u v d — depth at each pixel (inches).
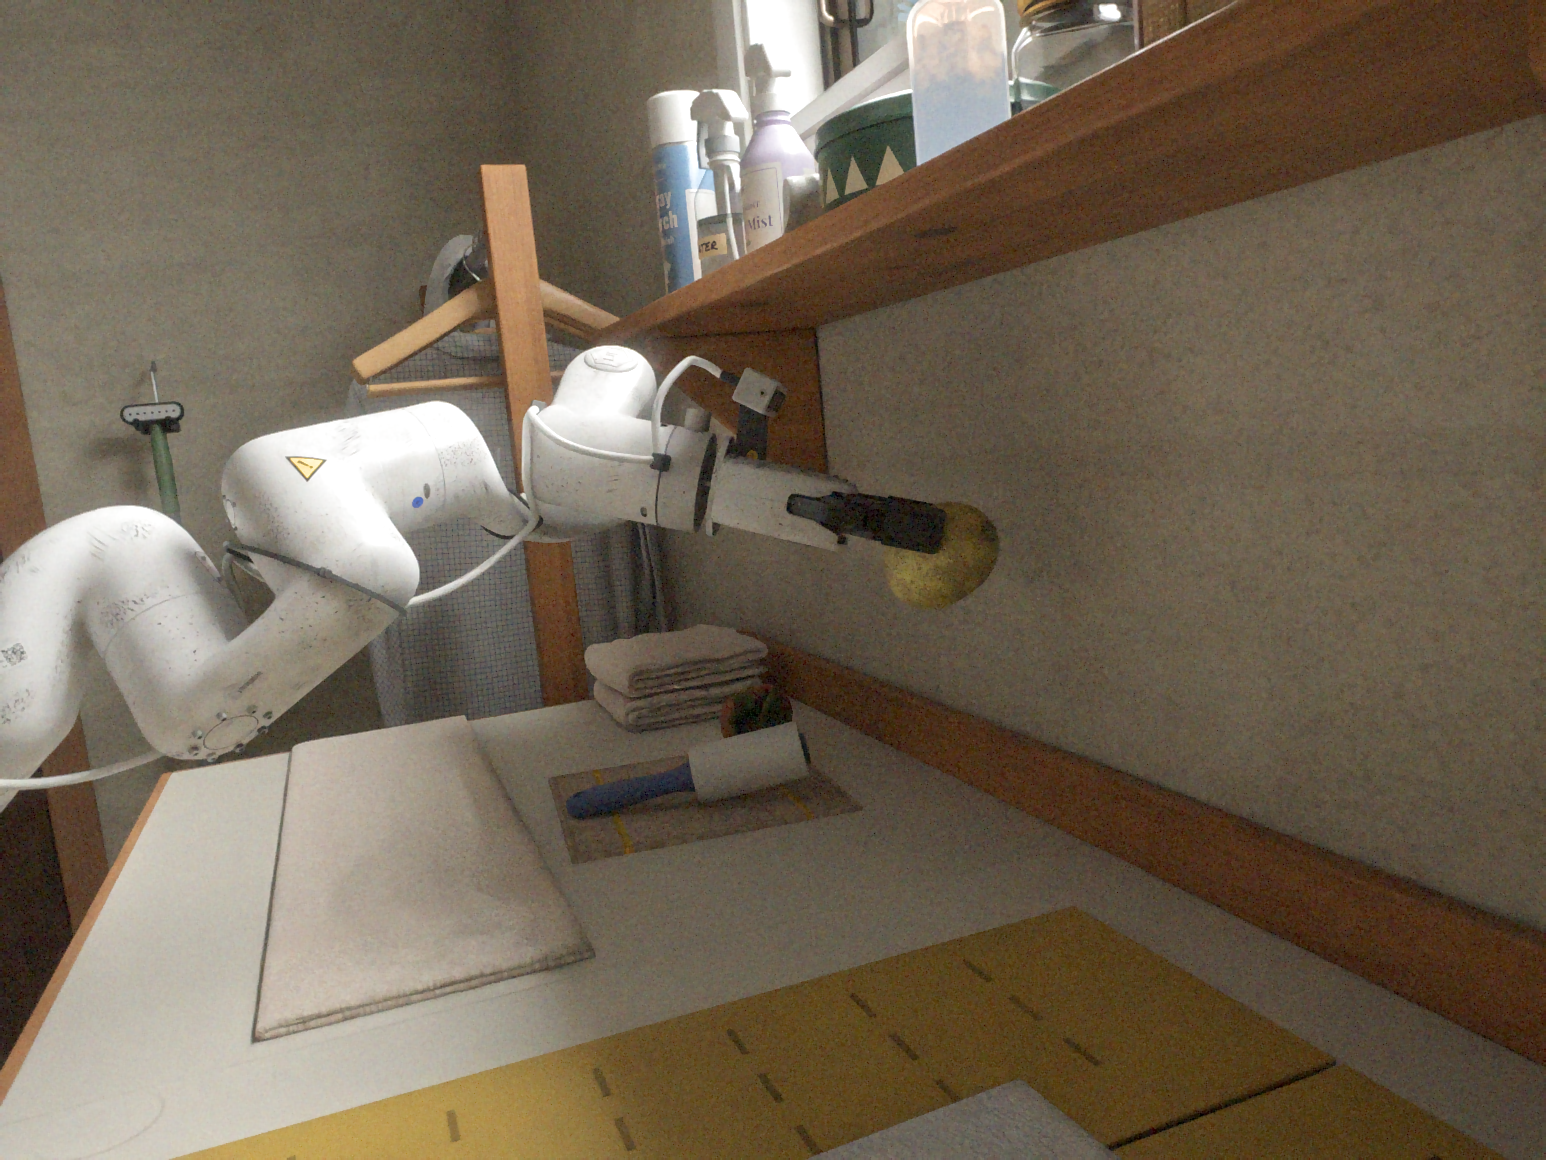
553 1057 24.53
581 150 83.88
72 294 92.56
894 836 36.48
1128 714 33.02
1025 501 36.43
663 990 27.78
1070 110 18.26
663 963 29.21
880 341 44.16
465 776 46.50
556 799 43.09
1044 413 34.82
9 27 89.43
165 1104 24.82
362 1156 21.67
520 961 29.22
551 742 52.26
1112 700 33.63
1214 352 27.93
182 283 95.31
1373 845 25.50
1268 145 20.12
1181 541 29.95
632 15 67.90
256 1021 28.21
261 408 98.31
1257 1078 21.41
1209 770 30.15
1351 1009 24.07
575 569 74.93
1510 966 21.79
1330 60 15.04
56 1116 24.76
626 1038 25.03
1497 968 22.06
